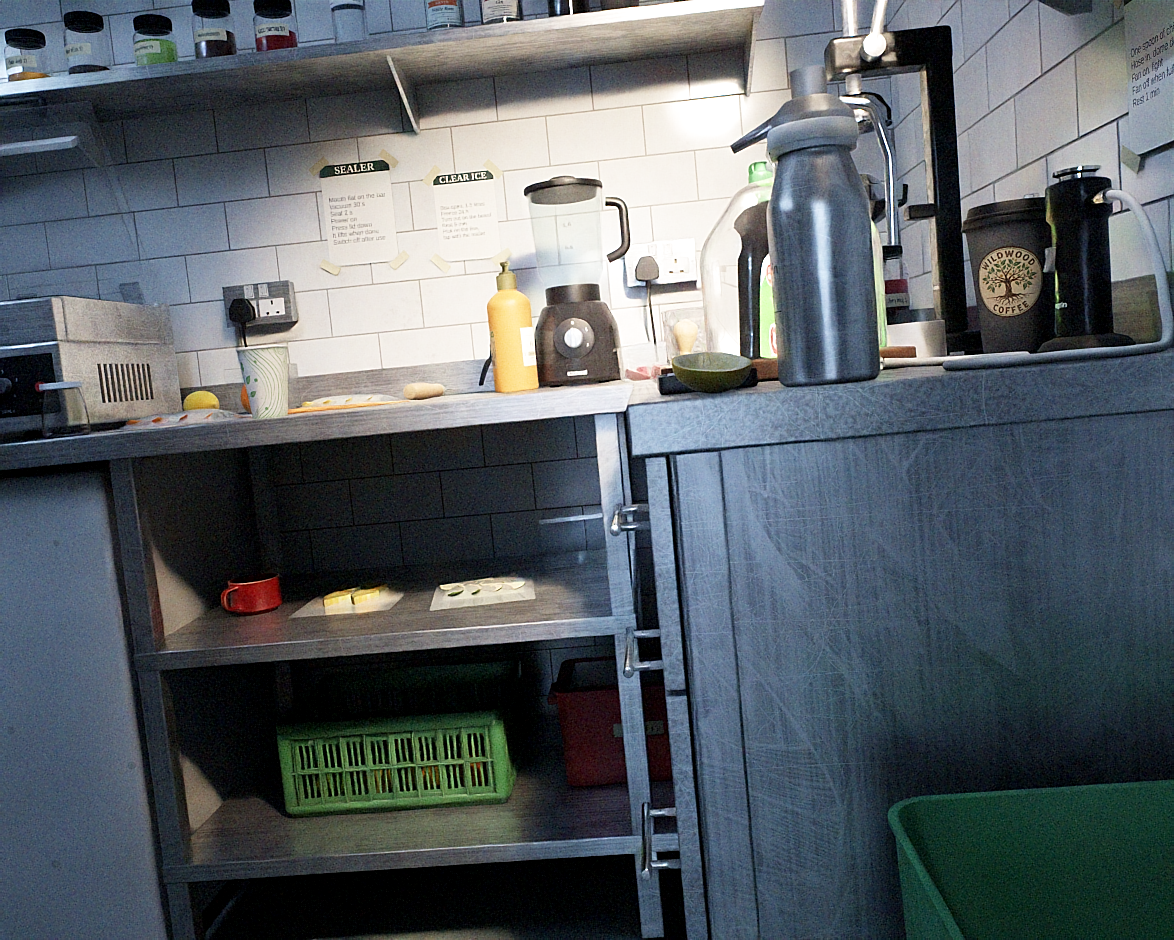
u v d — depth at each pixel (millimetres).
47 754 1640
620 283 2142
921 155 1901
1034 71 1353
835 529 798
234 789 1978
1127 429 778
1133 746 801
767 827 824
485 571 2011
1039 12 1326
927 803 730
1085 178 909
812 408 740
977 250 1043
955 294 1309
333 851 1634
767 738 817
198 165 2166
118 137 2169
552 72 2107
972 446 786
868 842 821
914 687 807
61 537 1604
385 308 2174
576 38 1908
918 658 804
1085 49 1202
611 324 1851
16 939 1675
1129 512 784
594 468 2183
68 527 1601
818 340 753
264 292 2134
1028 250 1013
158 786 1627
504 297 1799
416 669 2028
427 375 2148
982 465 787
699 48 2043
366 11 2115
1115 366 726
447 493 2206
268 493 2135
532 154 2125
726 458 797
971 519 791
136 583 1596
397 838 1658
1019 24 1390
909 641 803
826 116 742
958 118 1674
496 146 2128
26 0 2152
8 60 1998
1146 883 725
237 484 2118
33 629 1621
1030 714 804
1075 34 1224
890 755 813
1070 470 783
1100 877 727
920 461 789
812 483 795
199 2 1980
